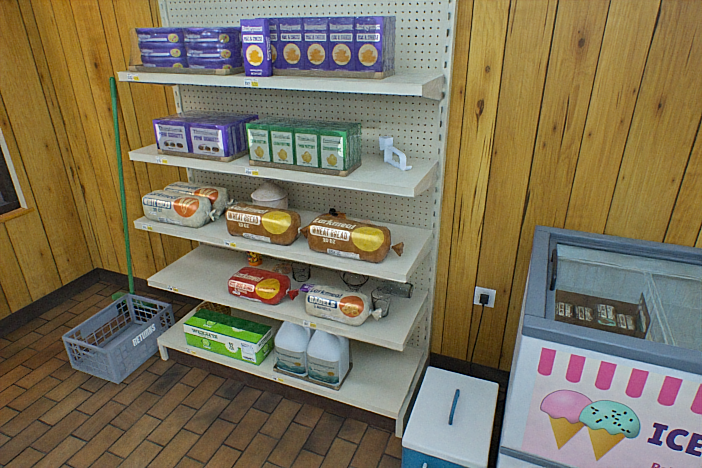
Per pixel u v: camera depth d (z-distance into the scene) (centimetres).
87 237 285.3
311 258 166.2
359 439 184.2
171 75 168.3
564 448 122.7
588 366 110.6
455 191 181.0
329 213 188.2
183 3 189.9
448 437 157.7
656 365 104.2
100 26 217.7
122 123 236.9
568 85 151.4
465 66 161.5
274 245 173.6
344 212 199.4
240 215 174.3
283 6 173.7
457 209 183.7
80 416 196.7
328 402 195.0
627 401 110.2
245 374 209.7
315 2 168.3
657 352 102.9
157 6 201.0
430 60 160.6
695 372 100.9
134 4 205.3
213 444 182.9
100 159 254.2
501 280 188.4
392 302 189.3
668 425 108.5
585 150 157.0
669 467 112.8
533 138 162.1
